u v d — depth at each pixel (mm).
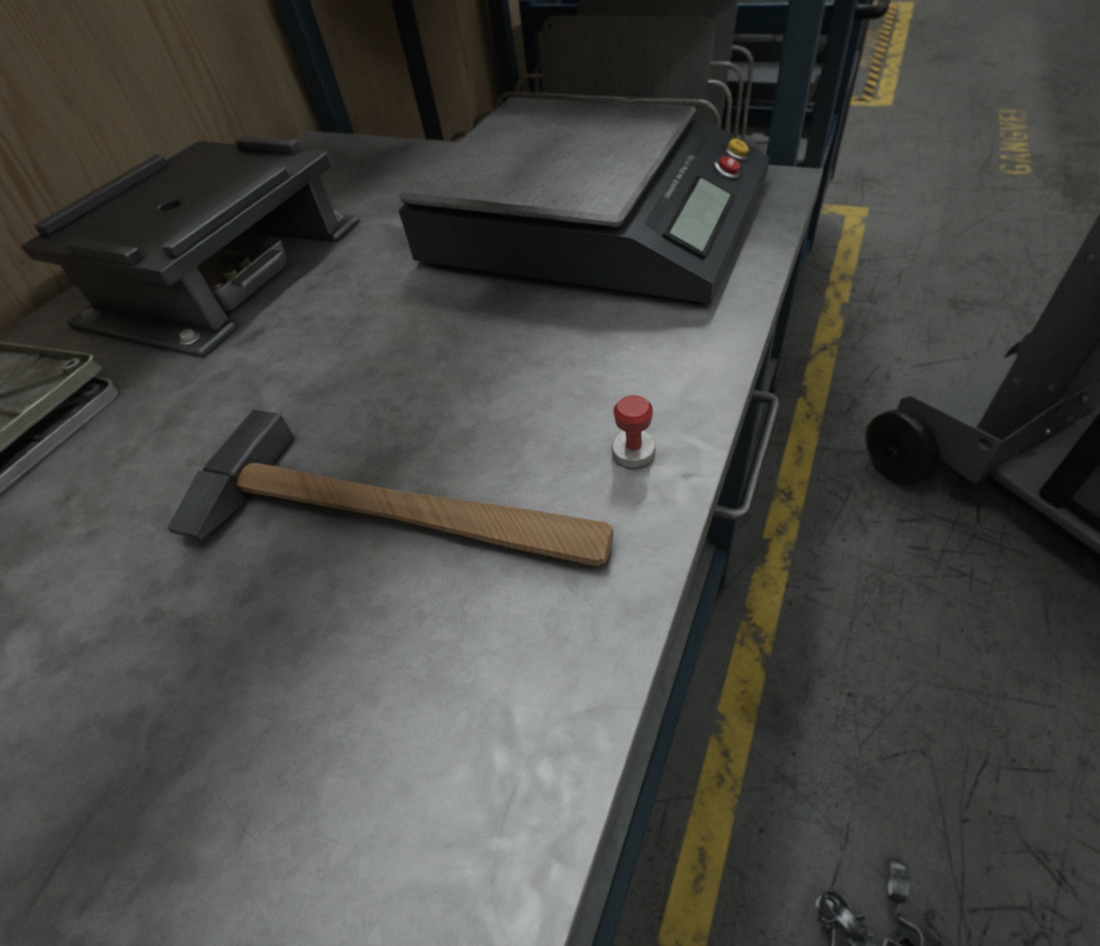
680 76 1098
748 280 597
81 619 419
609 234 554
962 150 2606
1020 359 1259
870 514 1491
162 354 609
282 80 920
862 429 1666
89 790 345
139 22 728
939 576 1370
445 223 612
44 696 385
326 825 322
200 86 811
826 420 1699
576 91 1176
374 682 370
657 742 1043
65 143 689
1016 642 1261
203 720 365
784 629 1325
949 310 1949
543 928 286
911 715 1190
